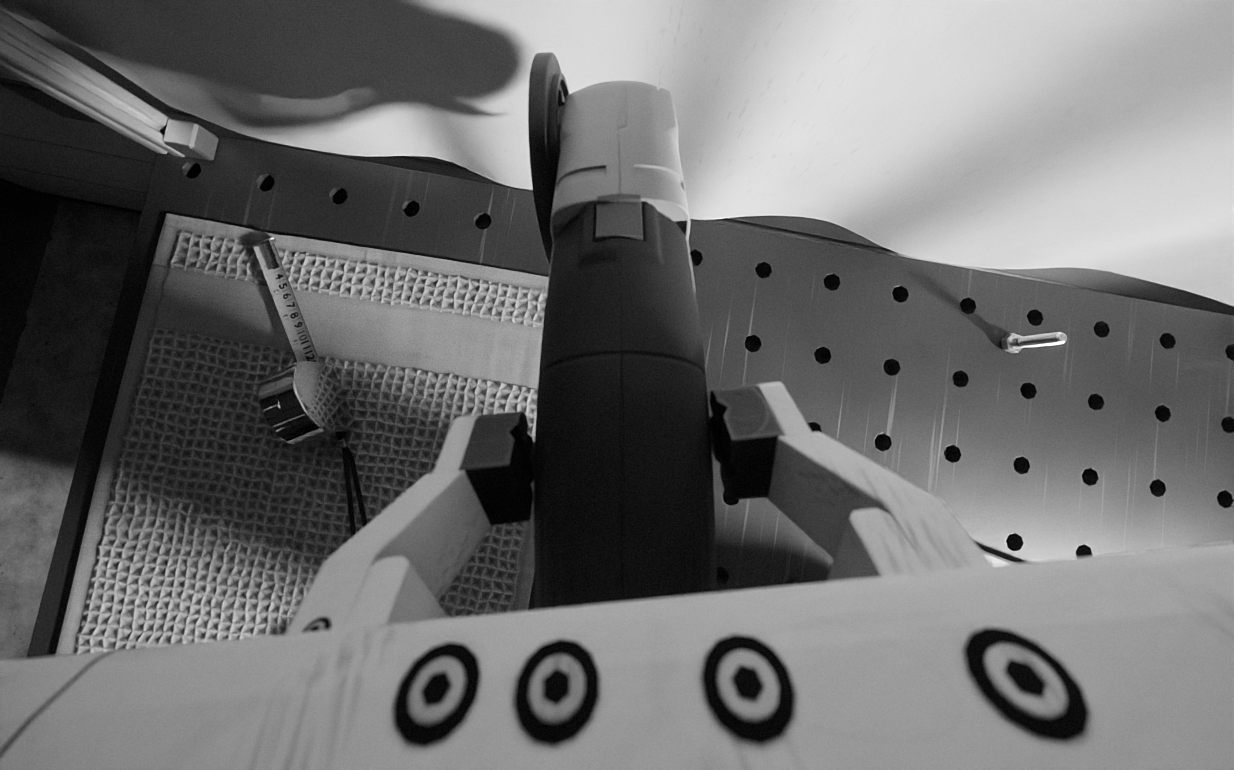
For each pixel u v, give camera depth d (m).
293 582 0.278
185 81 0.244
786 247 0.309
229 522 0.279
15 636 1.044
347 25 0.193
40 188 1.059
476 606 0.281
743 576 0.291
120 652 0.050
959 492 0.301
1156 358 0.313
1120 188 0.201
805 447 0.073
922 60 0.164
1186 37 0.138
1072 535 0.302
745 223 0.552
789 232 0.554
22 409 1.082
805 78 0.170
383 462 0.285
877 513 0.060
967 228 0.261
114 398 0.284
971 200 0.237
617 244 0.092
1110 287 0.543
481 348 0.293
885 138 0.213
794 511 0.080
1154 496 0.306
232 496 0.280
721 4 0.149
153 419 0.282
